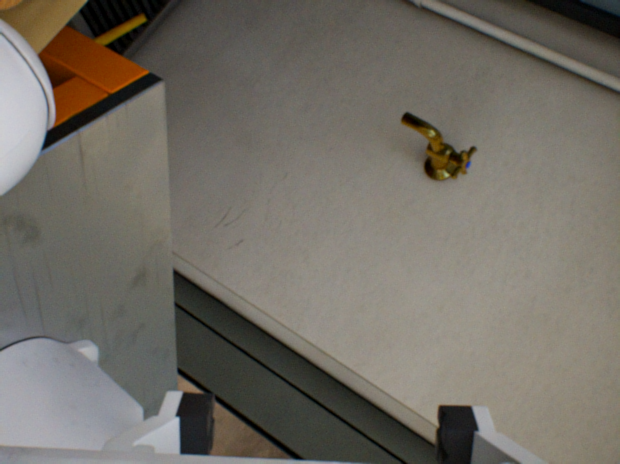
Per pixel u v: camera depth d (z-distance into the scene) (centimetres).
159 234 71.5
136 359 78.7
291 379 156.1
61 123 57.5
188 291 167.8
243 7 175.6
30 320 62.8
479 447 24.2
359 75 162.8
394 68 162.0
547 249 140.6
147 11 172.6
